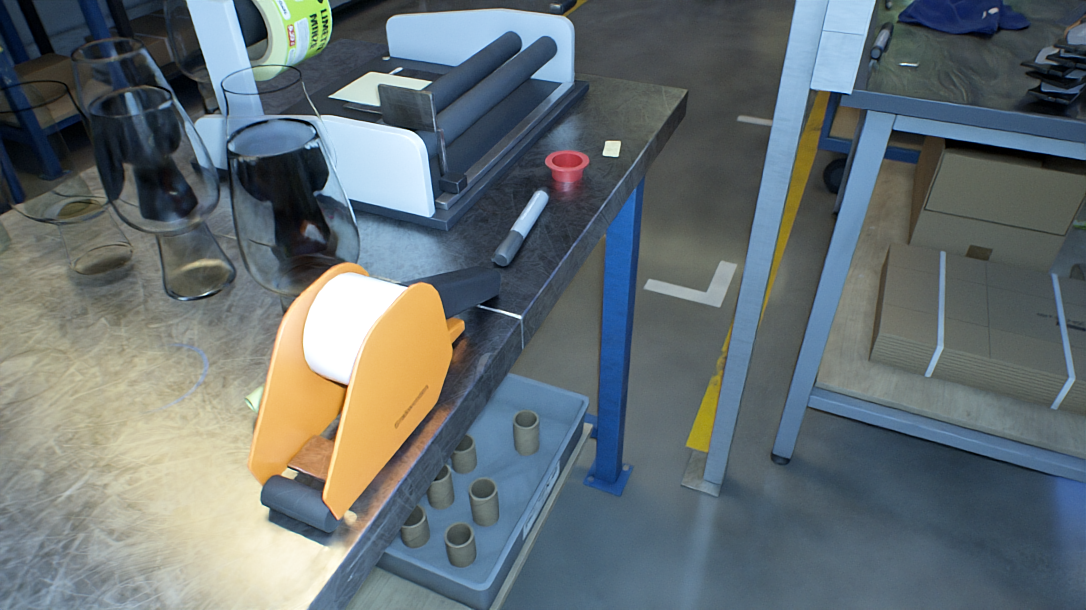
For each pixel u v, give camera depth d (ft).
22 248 2.377
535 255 2.303
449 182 2.461
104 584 1.431
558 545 4.639
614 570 4.496
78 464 1.668
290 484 1.532
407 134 2.260
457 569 3.866
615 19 12.909
